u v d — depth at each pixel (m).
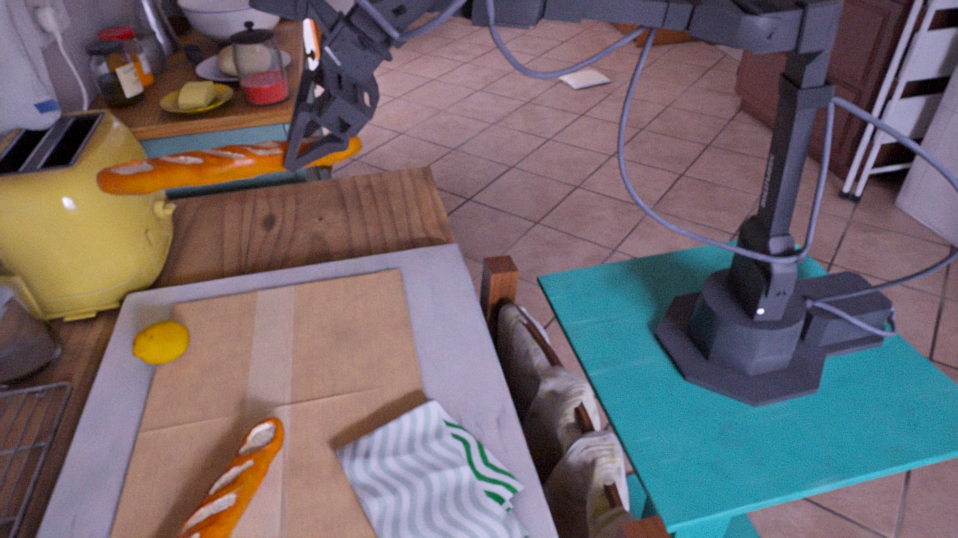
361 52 0.548
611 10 0.531
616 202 2.484
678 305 0.869
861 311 0.780
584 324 0.857
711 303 0.760
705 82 3.456
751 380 0.755
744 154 2.769
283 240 0.964
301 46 1.479
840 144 2.468
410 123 3.154
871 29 2.228
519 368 0.729
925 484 1.448
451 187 2.624
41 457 0.635
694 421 0.720
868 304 0.790
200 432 0.630
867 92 2.300
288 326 0.754
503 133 3.025
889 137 2.306
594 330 0.847
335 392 0.667
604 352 0.813
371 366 0.696
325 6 0.528
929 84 2.314
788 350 0.746
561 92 3.412
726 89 3.366
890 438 0.692
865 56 2.273
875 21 2.206
